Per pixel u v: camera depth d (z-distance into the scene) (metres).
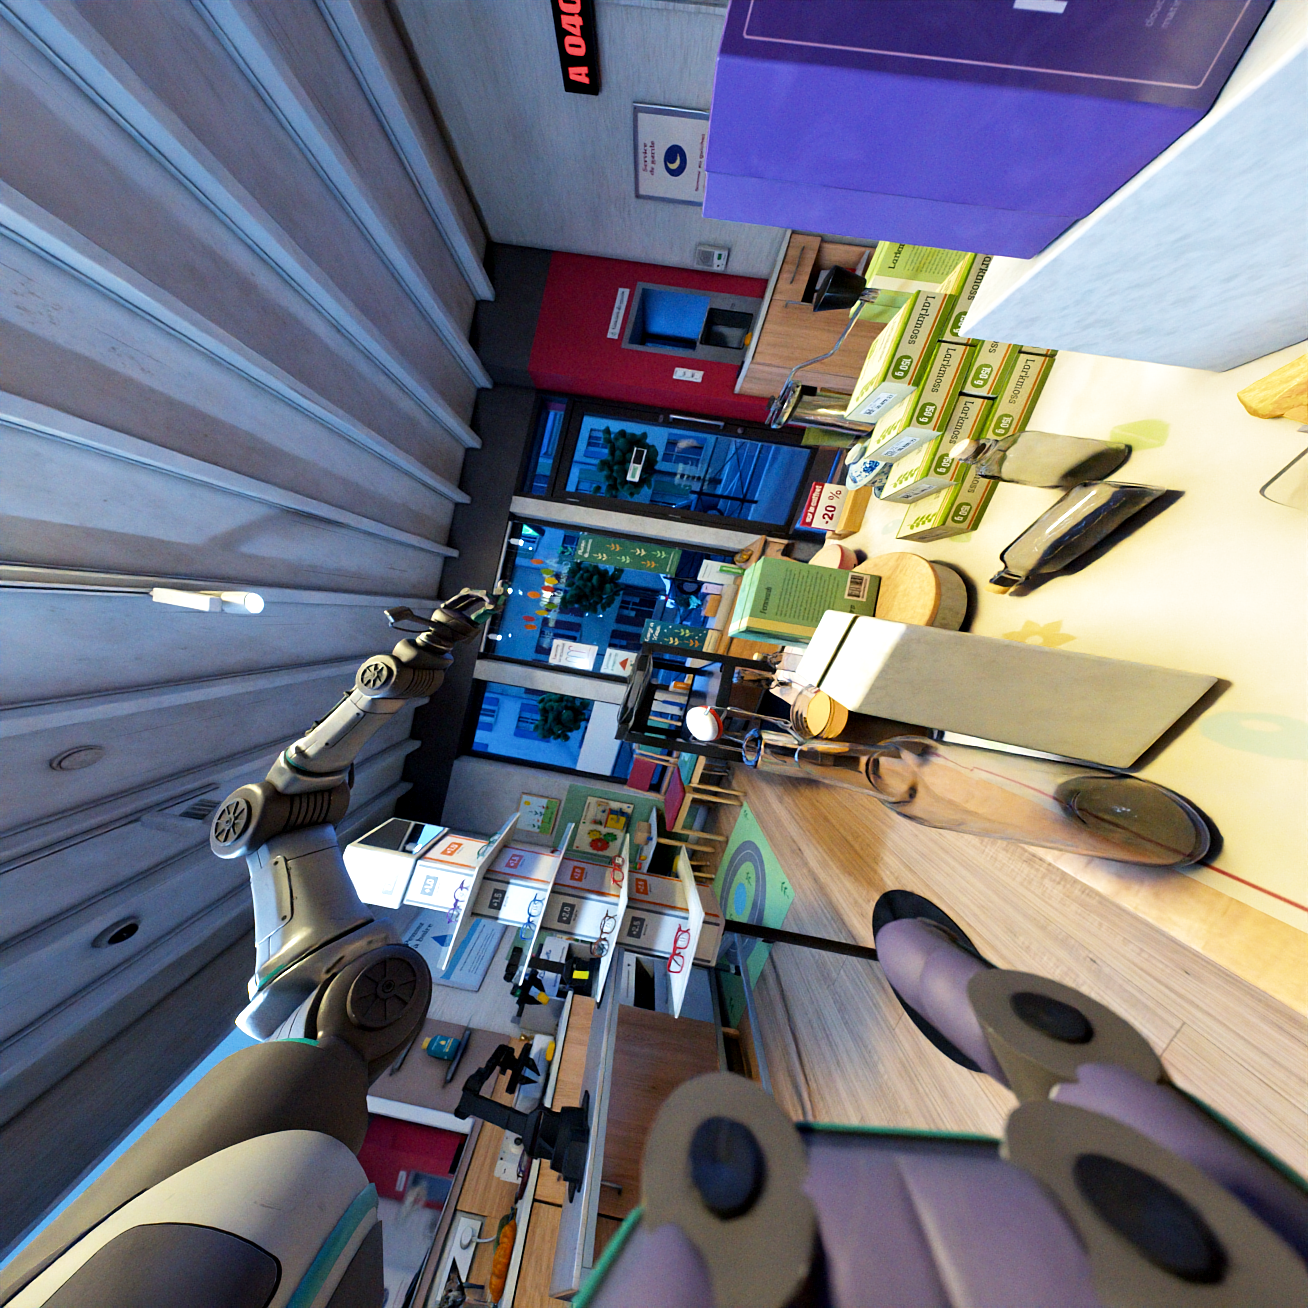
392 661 0.337
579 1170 0.935
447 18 1.386
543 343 2.318
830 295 0.354
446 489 2.401
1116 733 0.177
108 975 1.418
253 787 0.327
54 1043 1.234
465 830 3.167
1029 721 0.184
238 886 1.881
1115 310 0.171
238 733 1.647
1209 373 0.201
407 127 1.483
